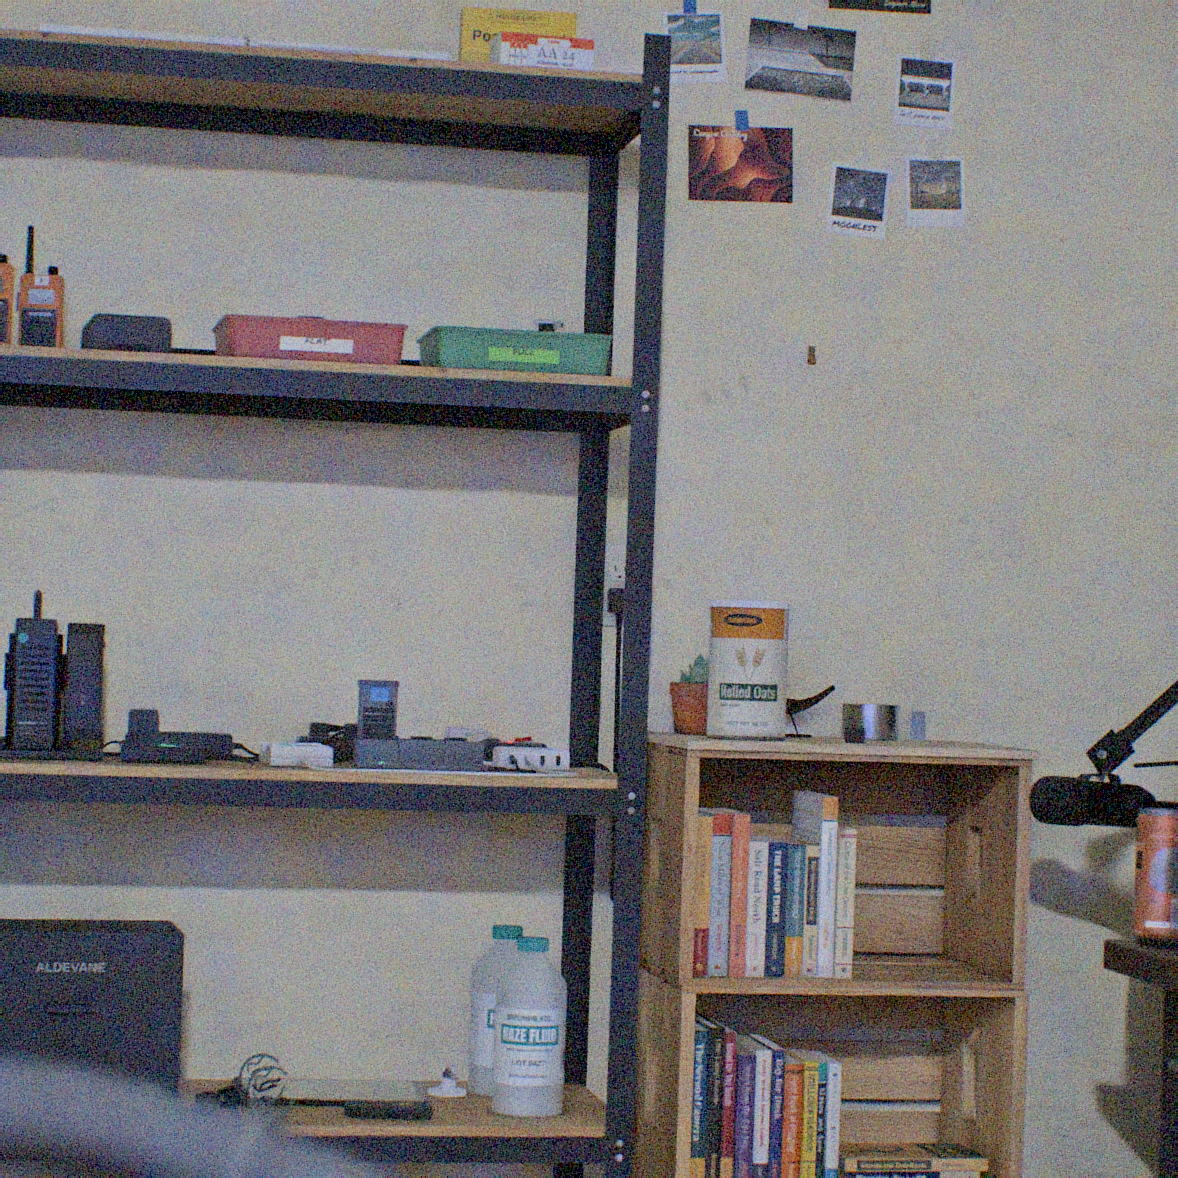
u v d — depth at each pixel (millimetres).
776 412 3938
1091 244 4021
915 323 3974
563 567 3882
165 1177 831
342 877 3825
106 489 3776
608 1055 3501
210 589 3798
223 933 3796
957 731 3979
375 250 3842
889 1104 3956
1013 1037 3647
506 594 3868
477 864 3857
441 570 3853
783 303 3941
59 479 3765
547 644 3877
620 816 3506
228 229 3808
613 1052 3502
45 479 3762
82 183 3774
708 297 3923
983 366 3991
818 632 3945
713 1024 3657
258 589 3810
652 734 3783
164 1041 3479
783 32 3944
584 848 3862
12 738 3488
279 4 3823
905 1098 3930
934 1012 3939
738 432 3928
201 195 3802
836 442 3953
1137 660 4027
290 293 3821
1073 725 4009
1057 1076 3999
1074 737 4009
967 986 3634
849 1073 3916
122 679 3777
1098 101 4025
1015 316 4000
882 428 3964
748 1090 3606
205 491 3798
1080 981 4007
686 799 3572
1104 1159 4010
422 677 3847
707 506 3919
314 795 3443
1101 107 4026
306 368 3447
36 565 3758
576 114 3747
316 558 3824
